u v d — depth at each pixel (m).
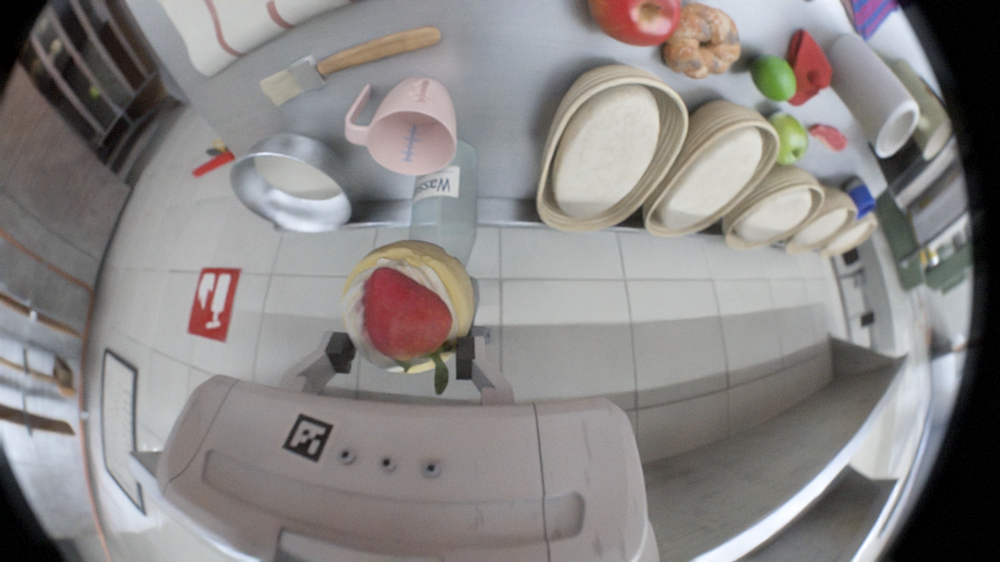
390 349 0.122
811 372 0.308
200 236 0.479
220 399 0.087
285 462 0.073
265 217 0.363
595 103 0.218
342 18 0.181
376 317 0.124
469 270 0.428
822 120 0.158
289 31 0.179
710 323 0.379
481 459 0.083
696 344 0.368
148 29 0.091
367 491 0.070
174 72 0.163
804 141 0.166
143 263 0.464
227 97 0.230
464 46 0.222
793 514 0.066
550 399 0.354
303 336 0.393
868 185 0.183
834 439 0.096
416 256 0.144
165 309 0.410
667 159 0.253
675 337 0.375
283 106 0.267
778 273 0.405
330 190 0.384
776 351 0.343
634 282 0.413
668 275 0.415
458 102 0.288
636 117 0.214
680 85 0.222
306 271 0.435
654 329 0.383
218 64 0.173
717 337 0.368
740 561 0.174
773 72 0.126
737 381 0.335
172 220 0.510
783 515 0.070
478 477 0.077
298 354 0.382
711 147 0.227
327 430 0.087
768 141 0.196
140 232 0.511
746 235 0.349
